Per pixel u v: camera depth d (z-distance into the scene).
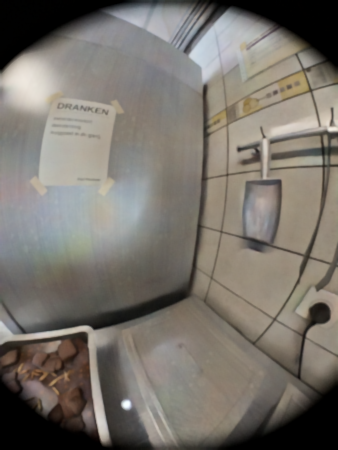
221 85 0.233
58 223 0.166
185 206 0.330
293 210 0.163
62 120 0.117
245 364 0.133
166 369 0.143
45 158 0.124
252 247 0.254
